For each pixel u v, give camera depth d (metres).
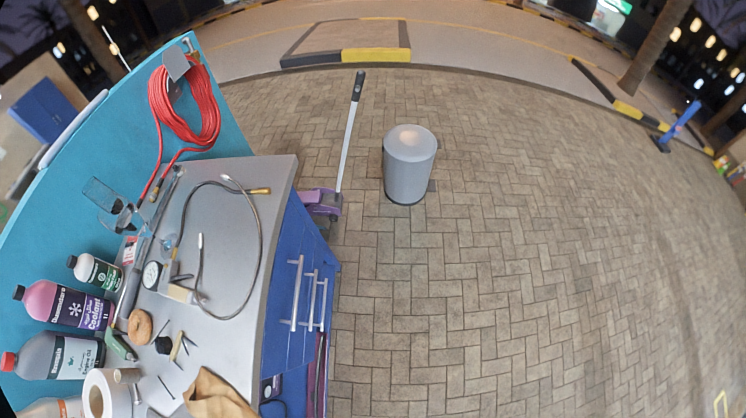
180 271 0.359
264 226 0.427
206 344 0.287
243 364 0.279
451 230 1.400
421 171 1.210
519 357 0.952
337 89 2.241
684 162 2.016
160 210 0.421
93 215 0.287
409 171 1.192
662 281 1.024
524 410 0.764
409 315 1.138
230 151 1.004
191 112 0.678
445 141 1.813
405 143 1.156
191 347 0.277
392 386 0.917
